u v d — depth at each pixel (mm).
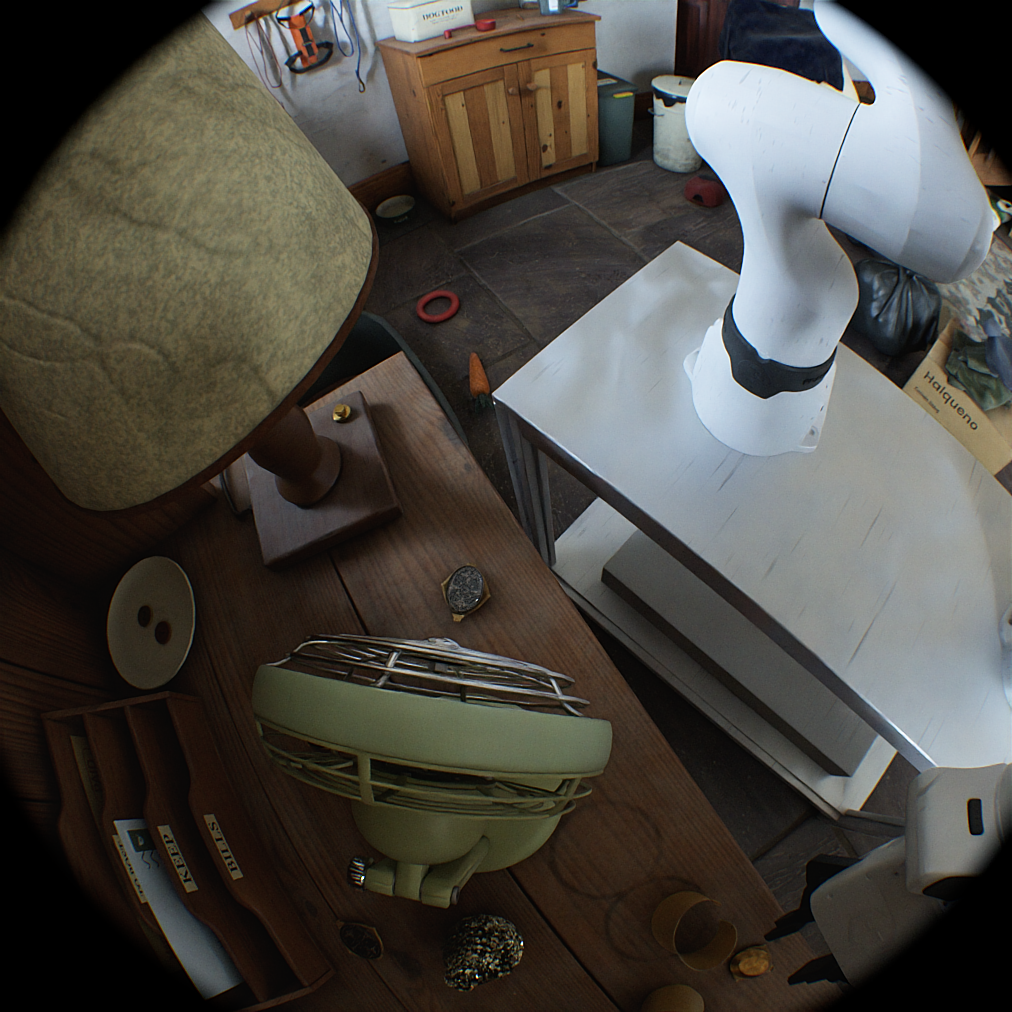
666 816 349
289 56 1225
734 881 317
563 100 1614
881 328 1373
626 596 1095
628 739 378
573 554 1187
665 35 1809
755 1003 256
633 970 291
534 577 439
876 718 436
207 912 254
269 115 173
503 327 1671
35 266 112
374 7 1205
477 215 1952
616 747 377
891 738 435
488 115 1544
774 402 477
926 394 1286
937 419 1295
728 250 1767
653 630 1101
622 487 546
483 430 1515
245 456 486
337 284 233
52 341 136
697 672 1054
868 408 560
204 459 212
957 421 1219
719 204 1885
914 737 400
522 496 844
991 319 988
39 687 297
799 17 1264
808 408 480
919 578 469
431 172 1773
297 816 366
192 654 432
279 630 437
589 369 610
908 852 144
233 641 435
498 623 426
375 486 457
